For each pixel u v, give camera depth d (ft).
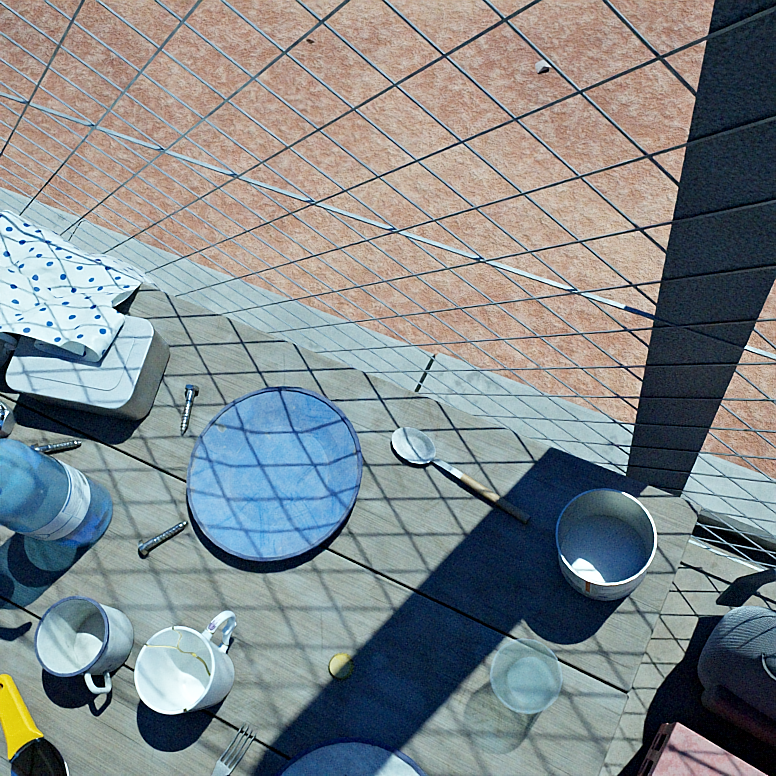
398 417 3.742
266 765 3.352
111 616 3.468
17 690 3.609
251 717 3.422
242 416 3.817
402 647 3.411
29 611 3.742
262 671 3.475
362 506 3.635
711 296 2.703
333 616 3.499
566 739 3.198
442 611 3.430
